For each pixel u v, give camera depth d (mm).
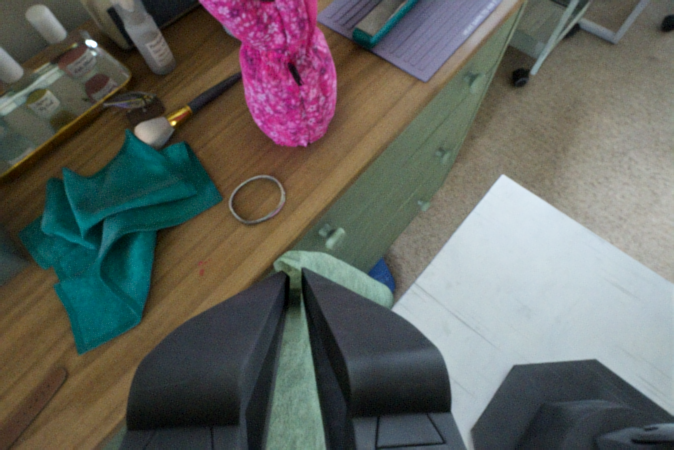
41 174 446
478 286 445
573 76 1511
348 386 69
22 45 530
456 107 709
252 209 417
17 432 335
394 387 69
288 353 154
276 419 159
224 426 66
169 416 65
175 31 532
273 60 333
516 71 1470
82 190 407
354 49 505
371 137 448
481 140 1409
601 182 1320
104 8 458
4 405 347
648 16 1623
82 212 376
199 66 504
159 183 420
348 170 432
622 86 1481
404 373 70
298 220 409
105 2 456
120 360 359
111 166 437
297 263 130
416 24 515
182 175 423
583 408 332
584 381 392
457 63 489
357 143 446
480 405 395
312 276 129
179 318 372
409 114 460
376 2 534
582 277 444
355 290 280
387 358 72
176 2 514
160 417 64
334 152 442
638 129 1400
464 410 394
